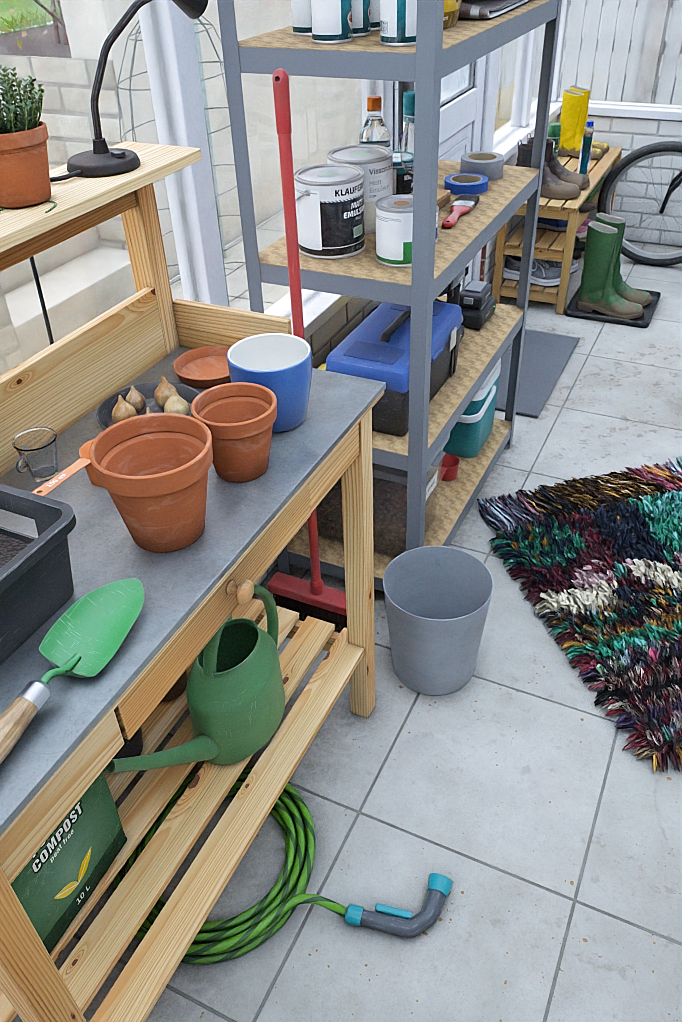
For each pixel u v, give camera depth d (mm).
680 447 2733
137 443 1060
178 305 1469
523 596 2180
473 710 1891
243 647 1614
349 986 1424
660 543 2301
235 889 1570
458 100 2865
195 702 1435
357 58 1407
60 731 827
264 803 1450
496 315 2442
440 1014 1384
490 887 1557
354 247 1740
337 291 1691
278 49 1458
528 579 2213
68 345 1260
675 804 1683
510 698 1915
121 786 1488
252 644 1612
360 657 1728
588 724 1849
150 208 1358
